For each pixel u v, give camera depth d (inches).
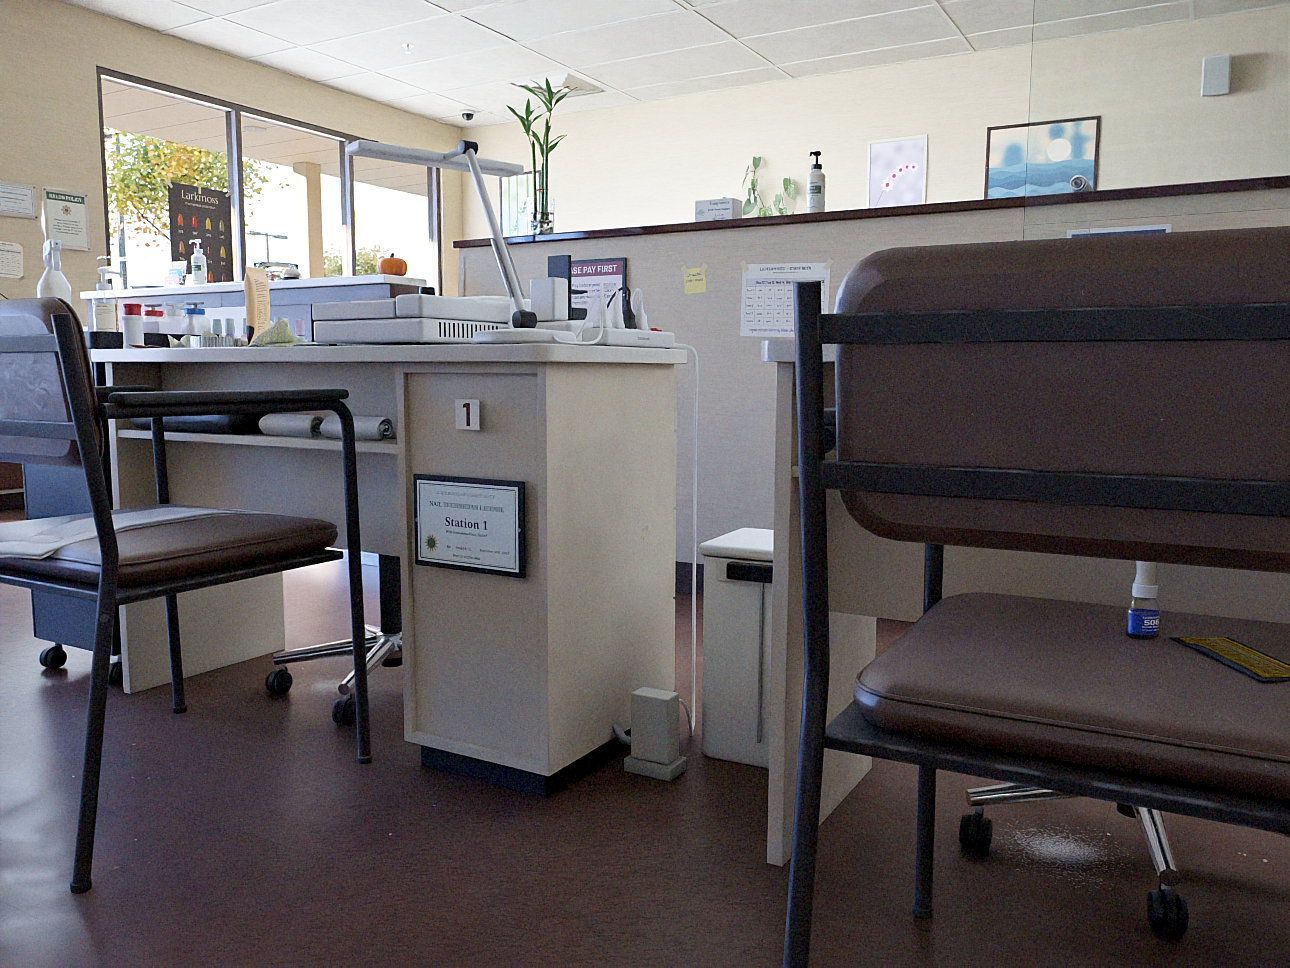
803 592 34.09
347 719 80.16
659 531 76.82
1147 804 30.46
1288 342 26.11
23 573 62.09
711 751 74.02
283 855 59.07
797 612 57.51
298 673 94.46
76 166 224.74
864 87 266.52
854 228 113.79
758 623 71.30
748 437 122.81
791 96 276.70
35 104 216.33
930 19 228.97
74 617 91.77
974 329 29.50
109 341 87.10
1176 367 27.46
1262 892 55.31
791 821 58.74
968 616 43.20
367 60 261.05
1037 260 28.60
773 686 57.08
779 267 118.65
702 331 124.52
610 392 69.50
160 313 99.91
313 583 134.25
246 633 98.52
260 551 64.94
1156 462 28.26
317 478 80.32
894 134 263.81
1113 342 28.05
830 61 260.17
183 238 251.71
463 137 334.01
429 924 51.78
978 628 40.95
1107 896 54.82
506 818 64.07
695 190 293.84
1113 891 55.35
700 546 72.69
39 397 55.25
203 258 159.99
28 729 79.52
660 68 266.90
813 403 32.20
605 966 48.19
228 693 88.55
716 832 62.24
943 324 29.89
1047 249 28.52
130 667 88.13
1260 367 26.53
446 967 48.06
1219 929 51.61
